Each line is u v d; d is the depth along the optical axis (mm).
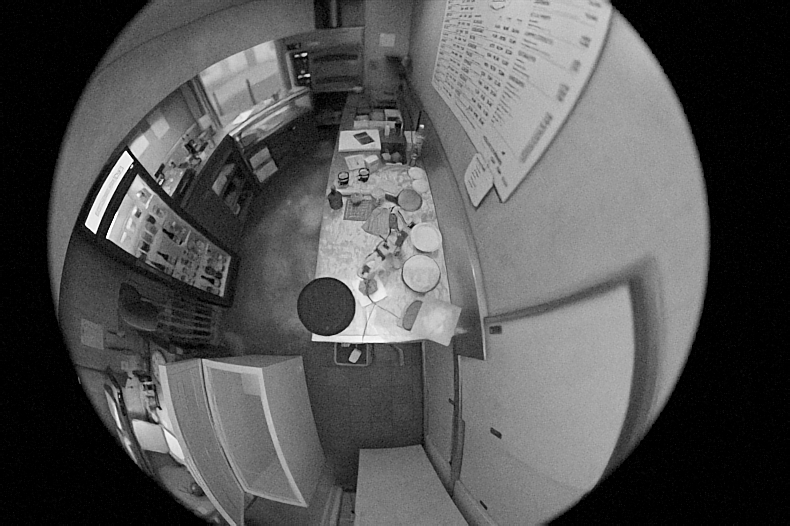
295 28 1212
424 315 770
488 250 735
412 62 1642
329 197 1171
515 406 373
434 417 1094
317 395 1382
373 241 1160
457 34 603
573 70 160
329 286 1022
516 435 294
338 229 1188
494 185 671
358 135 1609
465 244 864
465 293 845
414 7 1087
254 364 939
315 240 2136
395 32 1475
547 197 401
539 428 226
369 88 2128
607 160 178
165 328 795
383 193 1201
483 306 711
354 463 1002
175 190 956
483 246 775
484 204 757
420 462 804
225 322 1605
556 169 349
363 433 1209
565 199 334
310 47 1496
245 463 479
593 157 218
